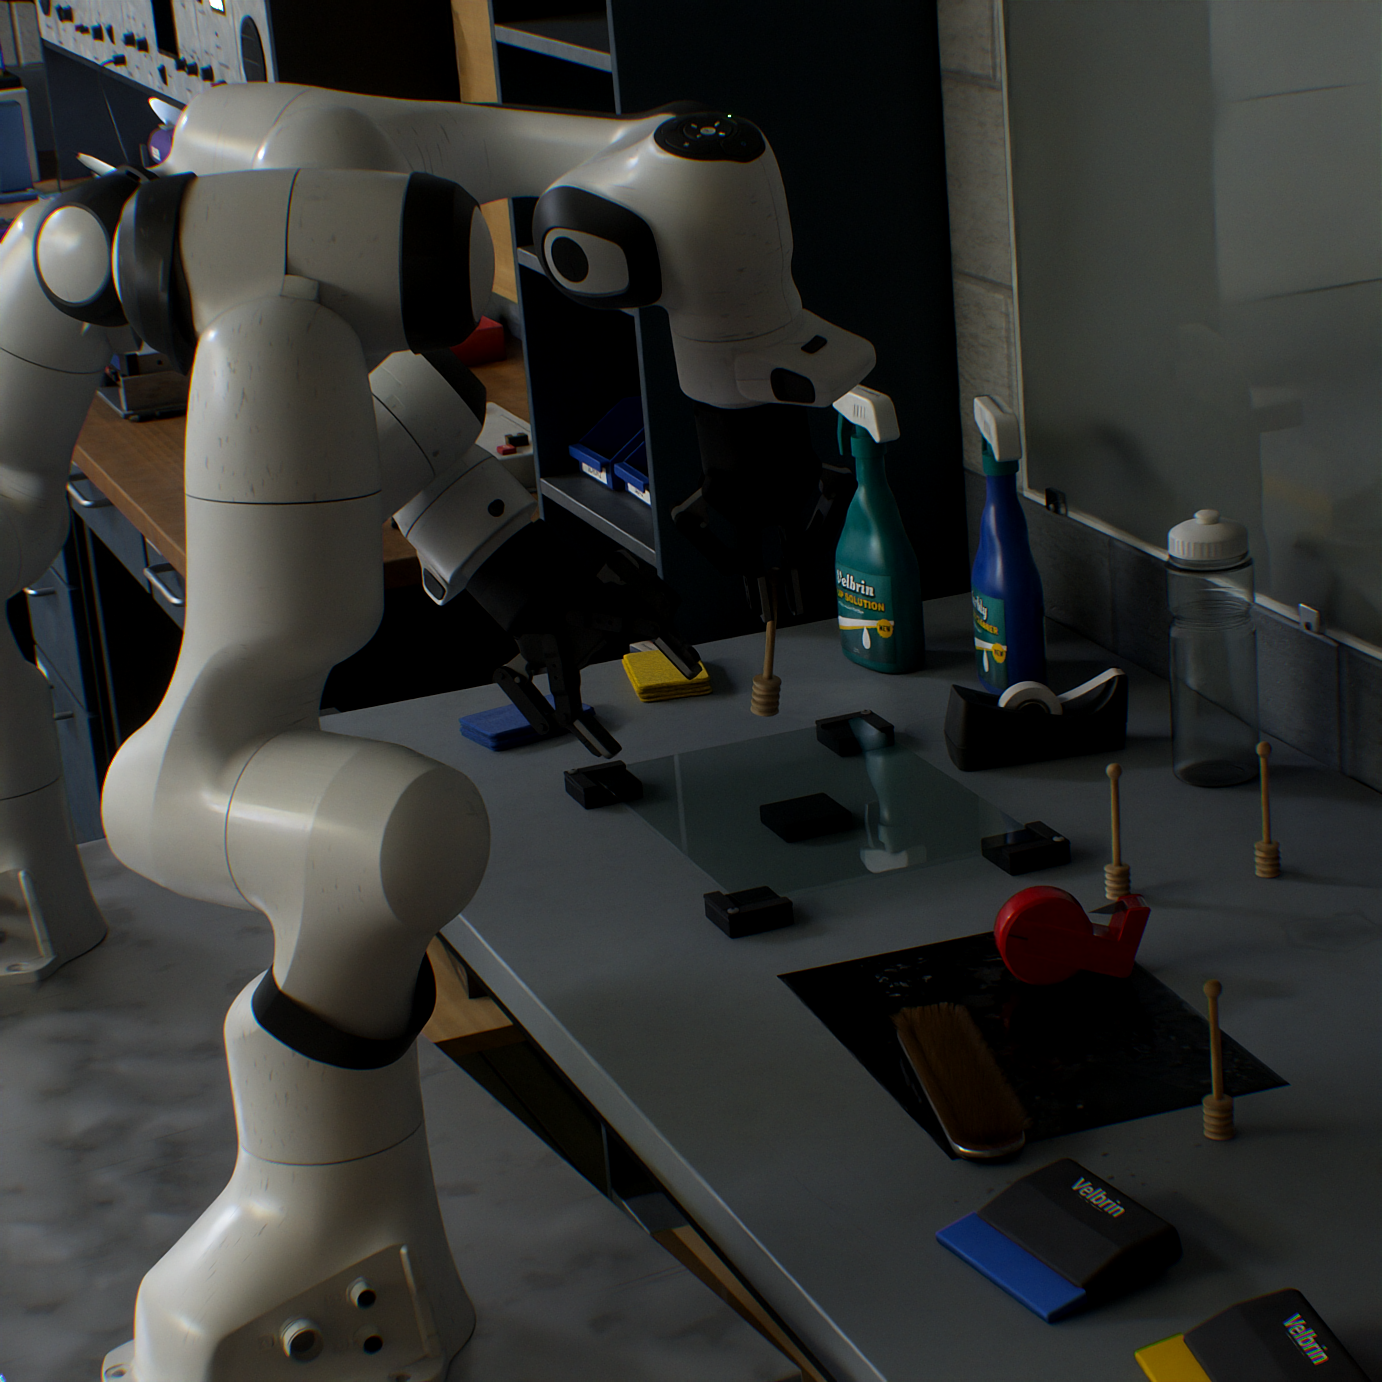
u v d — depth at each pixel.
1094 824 2.697
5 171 6.407
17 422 2.450
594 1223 2.102
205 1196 2.185
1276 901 2.509
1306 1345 1.814
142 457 4.237
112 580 4.725
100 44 5.960
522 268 3.566
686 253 2.102
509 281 4.715
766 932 2.532
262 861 1.832
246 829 1.836
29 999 2.537
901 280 3.310
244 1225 1.912
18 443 2.459
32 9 7.566
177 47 5.335
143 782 1.883
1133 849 2.636
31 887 2.571
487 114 2.285
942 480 3.386
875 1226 2.056
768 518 2.227
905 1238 2.038
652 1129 2.220
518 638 2.374
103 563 4.714
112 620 4.741
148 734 1.888
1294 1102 2.176
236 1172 1.945
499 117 2.284
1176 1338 1.872
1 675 2.531
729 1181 2.132
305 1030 1.862
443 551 2.343
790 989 2.422
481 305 1.892
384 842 1.791
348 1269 1.902
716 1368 1.915
